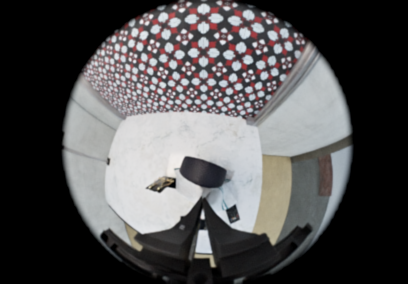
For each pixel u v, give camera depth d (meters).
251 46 0.062
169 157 0.290
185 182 0.258
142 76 0.142
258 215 0.799
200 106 0.325
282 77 0.101
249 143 0.321
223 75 0.170
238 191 0.249
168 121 0.352
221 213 0.216
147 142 0.309
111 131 0.686
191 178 0.118
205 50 0.097
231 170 0.276
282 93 0.131
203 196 0.080
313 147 0.451
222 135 0.330
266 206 0.852
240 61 0.113
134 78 0.135
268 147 0.814
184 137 0.322
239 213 0.213
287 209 0.722
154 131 0.331
